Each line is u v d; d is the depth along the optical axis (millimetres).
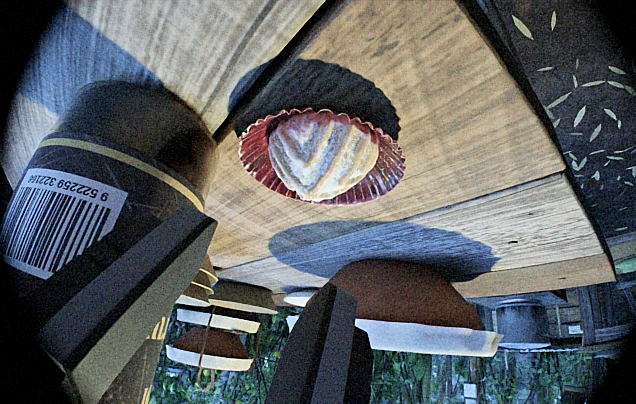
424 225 183
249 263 338
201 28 78
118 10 73
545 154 108
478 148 111
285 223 206
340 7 71
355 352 53
